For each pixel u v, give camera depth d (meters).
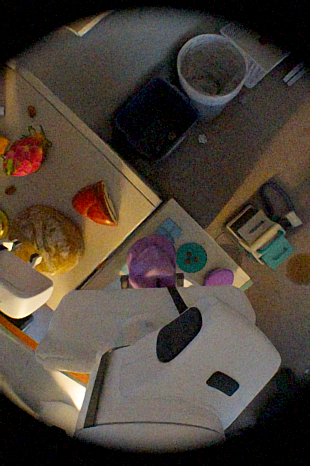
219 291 0.207
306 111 1.163
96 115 0.867
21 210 0.463
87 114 0.808
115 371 0.103
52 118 0.418
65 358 0.152
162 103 1.102
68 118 0.416
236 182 1.289
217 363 0.090
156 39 0.711
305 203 1.277
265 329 1.470
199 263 0.552
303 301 1.406
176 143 1.004
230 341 0.091
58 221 0.405
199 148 1.267
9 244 0.351
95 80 0.672
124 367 0.101
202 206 1.333
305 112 1.165
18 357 0.508
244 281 0.559
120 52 0.639
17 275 0.291
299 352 1.493
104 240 0.461
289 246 1.086
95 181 0.438
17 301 0.257
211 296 0.103
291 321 1.443
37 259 0.359
